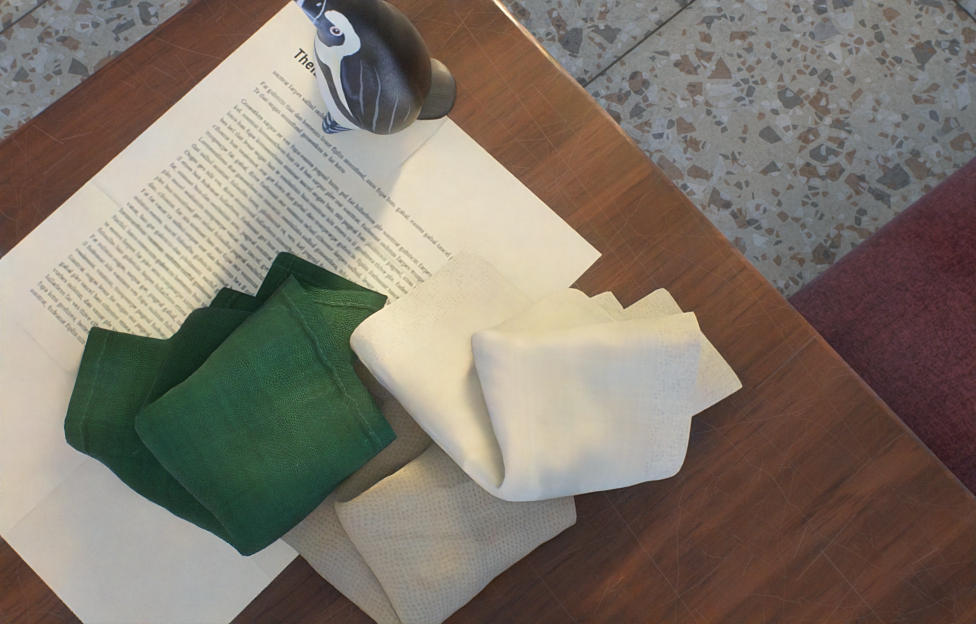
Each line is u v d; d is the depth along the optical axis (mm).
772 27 1570
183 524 660
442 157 708
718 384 669
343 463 628
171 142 711
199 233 698
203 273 693
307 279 690
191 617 649
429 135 711
